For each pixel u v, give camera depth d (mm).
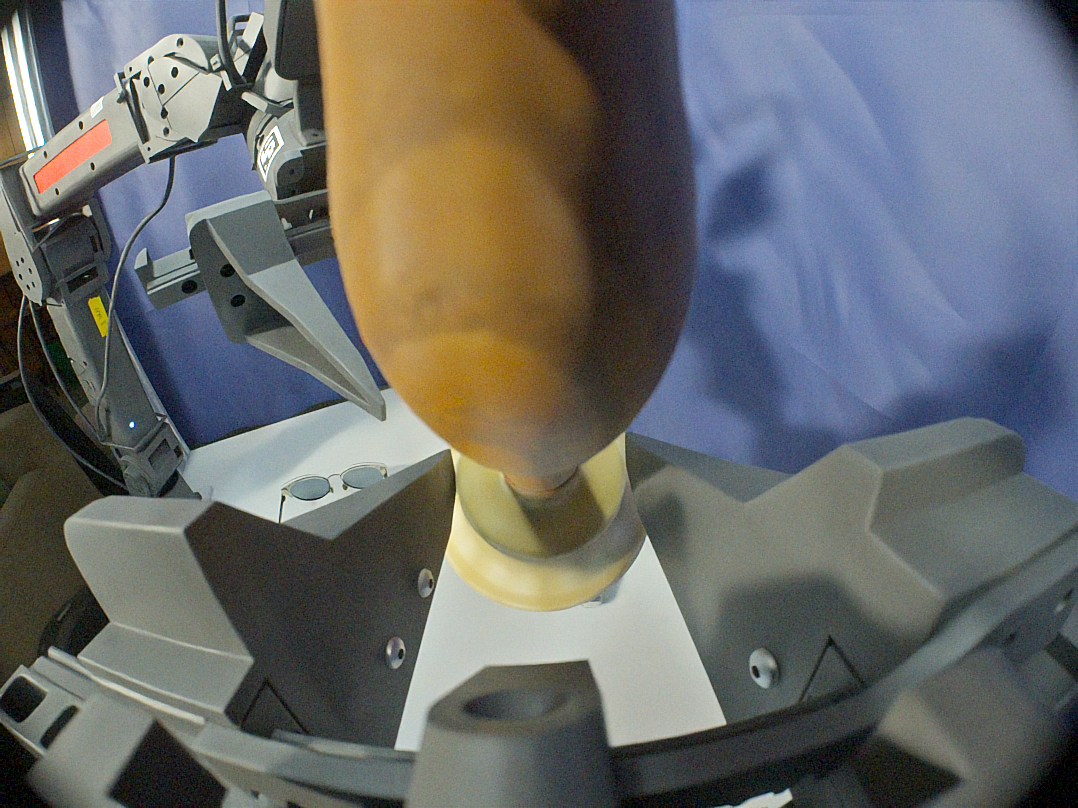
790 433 310
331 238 148
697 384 398
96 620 590
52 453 775
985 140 113
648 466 88
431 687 309
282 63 101
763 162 253
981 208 130
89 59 226
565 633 353
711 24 230
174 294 112
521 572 121
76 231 214
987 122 108
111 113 138
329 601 50
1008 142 104
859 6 138
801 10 171
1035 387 128
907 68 133
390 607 66
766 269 288
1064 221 93
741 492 56
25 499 620
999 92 96
